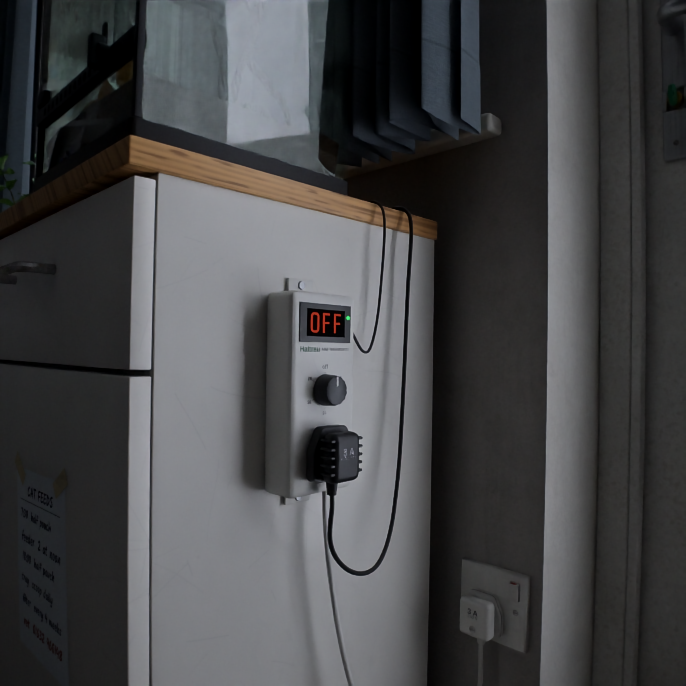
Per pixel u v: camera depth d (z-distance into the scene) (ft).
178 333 1.474
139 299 1.401
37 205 1.845
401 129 2.076
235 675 1.595
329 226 1.856
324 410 1.667
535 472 2.078
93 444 1.531
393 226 2.065
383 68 2.026
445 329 2.371
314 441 1.595
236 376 1.601
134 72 1.430
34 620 1.870
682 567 2.218
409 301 2.151
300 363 1.602
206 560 1.531
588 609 2.353
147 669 1.410
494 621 2.107
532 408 2.093
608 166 2.389
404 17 1.958
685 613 2.203
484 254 2.247
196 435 1.511
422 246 2.209
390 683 2.079
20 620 1.981
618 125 2.360
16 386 2.040
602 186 2.406
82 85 1.665
